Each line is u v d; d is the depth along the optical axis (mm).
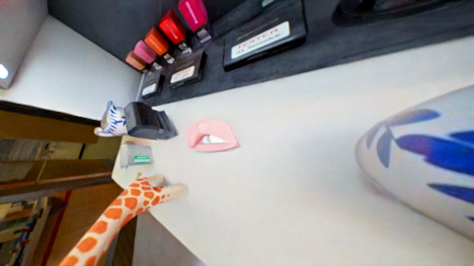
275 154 96
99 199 1274
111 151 2421
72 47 225
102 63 266
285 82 105
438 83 61
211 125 123
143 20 191
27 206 3510
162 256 227
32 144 3819
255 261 87
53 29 205
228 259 98
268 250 84
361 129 72
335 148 77
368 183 66
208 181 128
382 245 59
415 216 56
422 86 63
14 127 2329
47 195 963
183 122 180
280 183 90
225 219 108
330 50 83
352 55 76
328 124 82
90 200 1209
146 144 234
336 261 66
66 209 1065
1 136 2217
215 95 153
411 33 64
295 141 91
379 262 58
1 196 787
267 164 98
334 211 71
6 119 2256
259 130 109
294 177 86
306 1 102
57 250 1024
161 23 160
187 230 129
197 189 134
